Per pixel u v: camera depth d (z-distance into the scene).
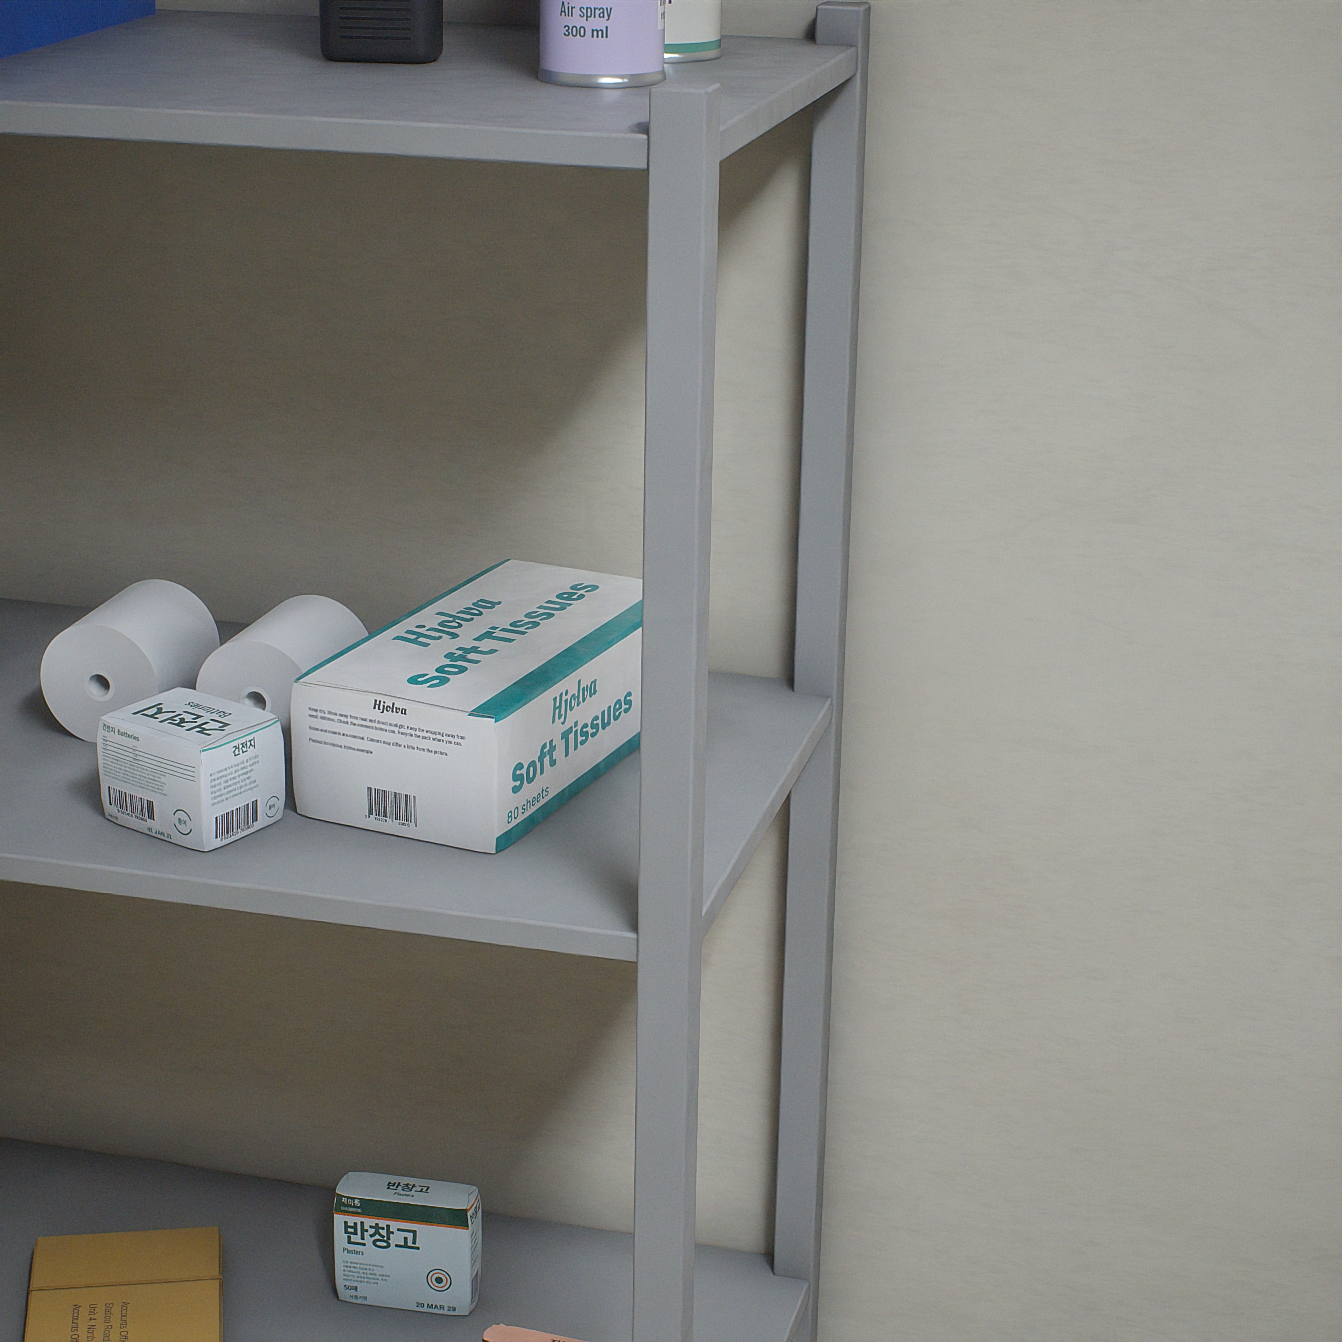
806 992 1.605
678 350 1.145
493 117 1.159
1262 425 1.456
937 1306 1.683
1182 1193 1.616
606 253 1.516
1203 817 1.536
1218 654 1.503
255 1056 1.748
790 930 1.595
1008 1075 1.619
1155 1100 1.601
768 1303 1.645
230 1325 1.611
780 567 1.551
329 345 1.576
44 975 1.769
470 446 1.574
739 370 1.519
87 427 1.632
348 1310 1.629
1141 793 1.541
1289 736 1.508
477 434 1.571
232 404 1.603
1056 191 1.443
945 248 1.468
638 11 1.245
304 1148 1.762
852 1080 1.646
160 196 1.572
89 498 1.647
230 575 1.640
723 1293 1.654
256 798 1.338
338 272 1.560
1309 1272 1.612
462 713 1.305
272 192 1.554
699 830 1.230
